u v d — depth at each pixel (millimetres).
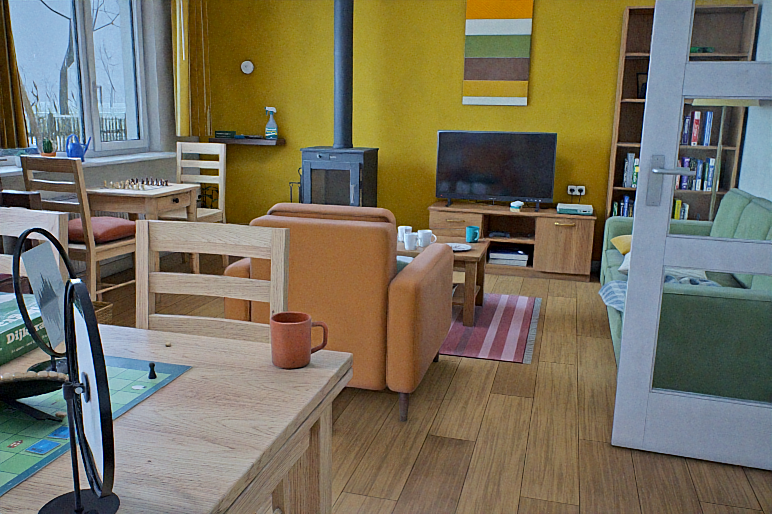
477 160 5232
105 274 4947
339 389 1328
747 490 2311
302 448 1181
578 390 3109
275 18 5653
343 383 1351
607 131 5168
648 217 2380
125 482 909
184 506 857
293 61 5691
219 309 4226
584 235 4984
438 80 5415
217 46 5837
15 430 1040
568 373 3307
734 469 2445
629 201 5021
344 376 1359
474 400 2981
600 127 5175
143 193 4166
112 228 3889
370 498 2220
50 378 1044
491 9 5176
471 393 3053
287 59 5700
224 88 5901
